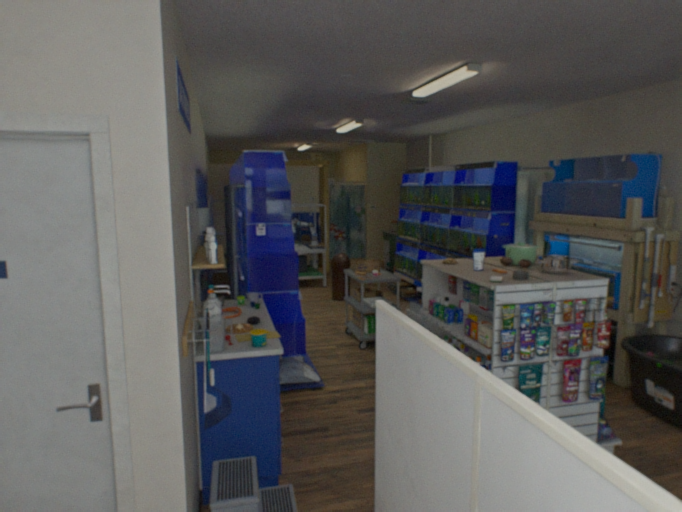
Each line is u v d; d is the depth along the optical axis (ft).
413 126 24.639
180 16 8.702
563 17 8.830
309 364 15.977
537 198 17.946
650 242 13.751
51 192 5.620
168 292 5.853
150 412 5.988
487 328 9.661
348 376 15.348
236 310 11.735
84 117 5.343
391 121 22.731
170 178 5.871
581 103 17.676
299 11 8.479
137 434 5.983
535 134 20.279
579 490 2.034
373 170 33.639
